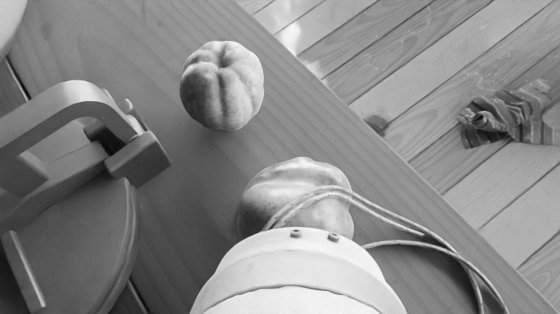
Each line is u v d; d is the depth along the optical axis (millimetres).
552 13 1341
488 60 1313
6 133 218
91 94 233
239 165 309
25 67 387
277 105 324
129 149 271
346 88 1360
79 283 256
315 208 224
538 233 1091
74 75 372
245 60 278
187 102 289
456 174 1190
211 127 302
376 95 1332
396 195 281
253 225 227
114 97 354
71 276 259
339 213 230
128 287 288
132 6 394
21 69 387
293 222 220
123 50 373
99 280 255
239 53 278
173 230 298
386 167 290
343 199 245
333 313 88
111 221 269
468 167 1192
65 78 372
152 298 282
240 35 357
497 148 1199
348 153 298
